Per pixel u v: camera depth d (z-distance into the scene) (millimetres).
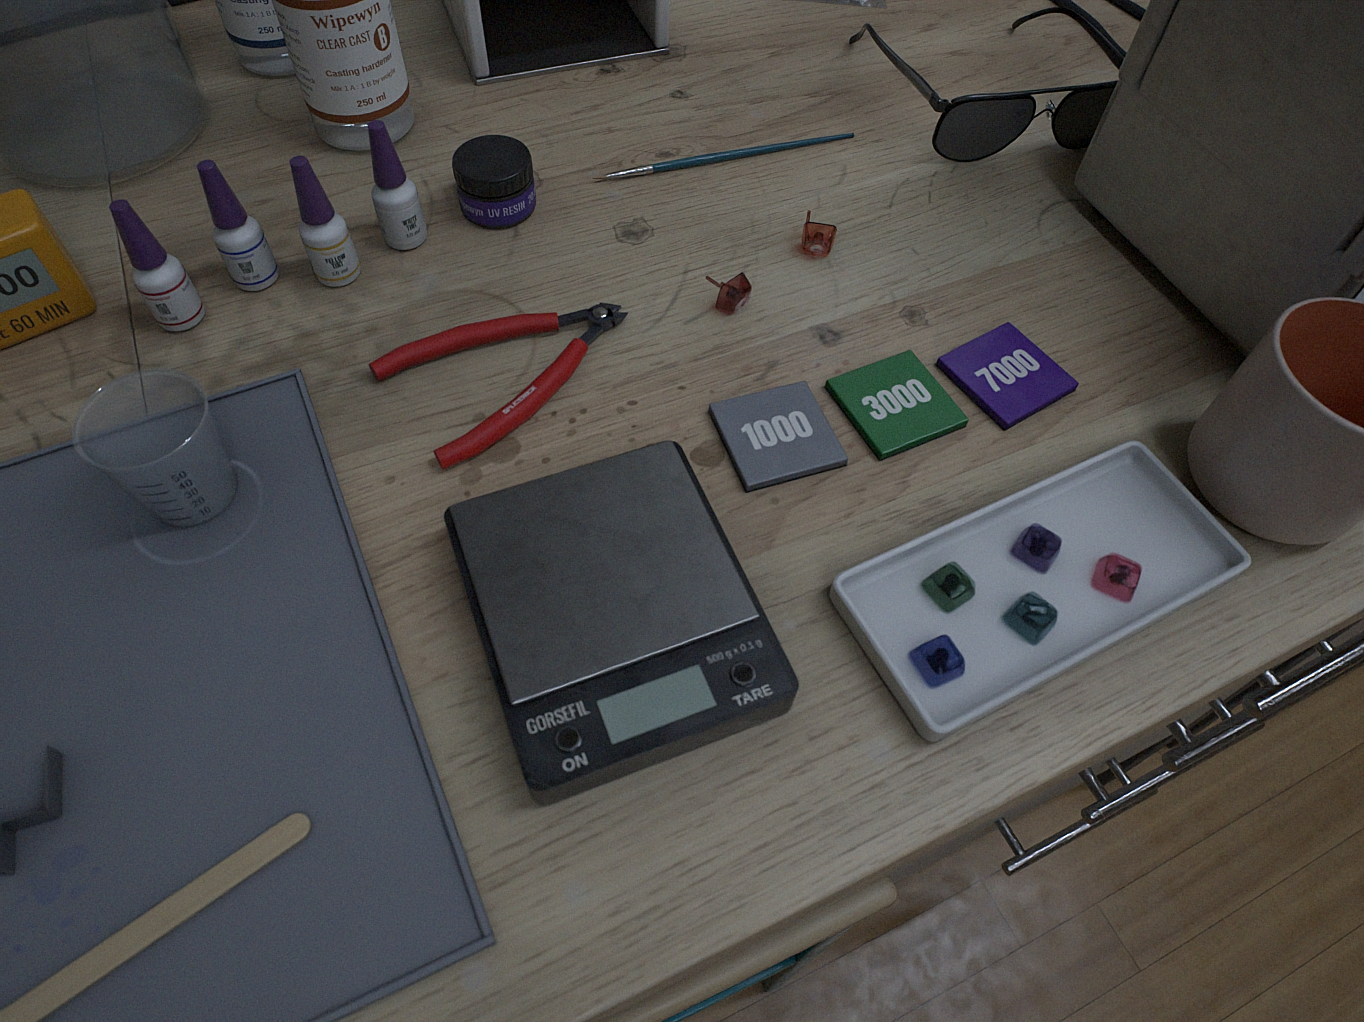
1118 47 614
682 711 323
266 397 420
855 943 1031
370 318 453
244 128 539
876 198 521
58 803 311
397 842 311
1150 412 437
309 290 463
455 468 404
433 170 521
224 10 534
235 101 554
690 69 590
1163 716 350
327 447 407
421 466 403
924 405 426
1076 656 347
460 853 308
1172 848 1102
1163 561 385
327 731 332
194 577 366
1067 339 463
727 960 530
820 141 547
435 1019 284
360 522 386
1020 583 376
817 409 422
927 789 331
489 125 547
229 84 564
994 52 616
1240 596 381
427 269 475
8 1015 275
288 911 298
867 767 334
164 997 282
